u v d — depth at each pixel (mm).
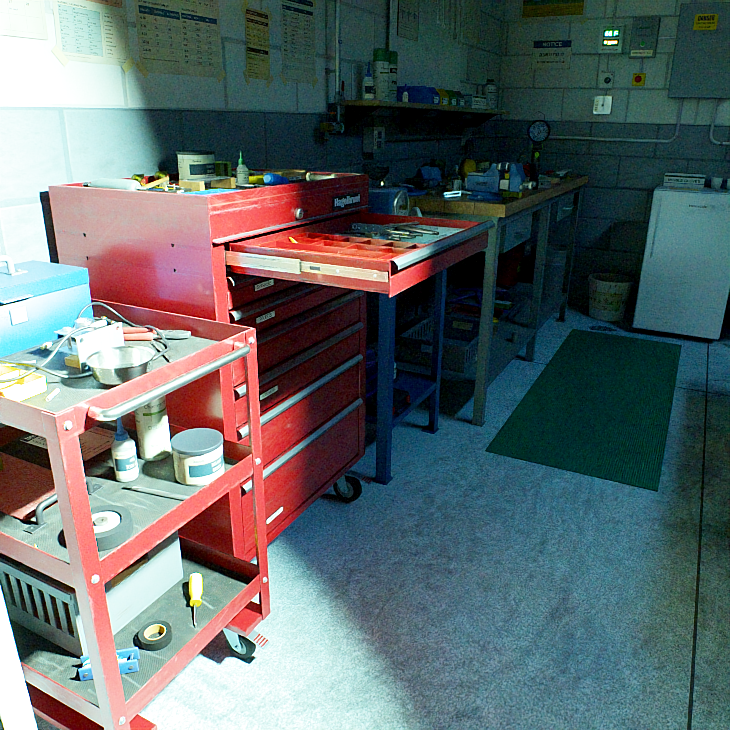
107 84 1553
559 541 1930
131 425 1484
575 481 2257
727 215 3434
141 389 994
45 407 972
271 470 1587
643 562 1838
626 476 2280
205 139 1893
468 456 2419
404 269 1208
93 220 1390
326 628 1585
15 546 1027
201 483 1255
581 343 3665
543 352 3530
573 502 2131
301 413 1699
